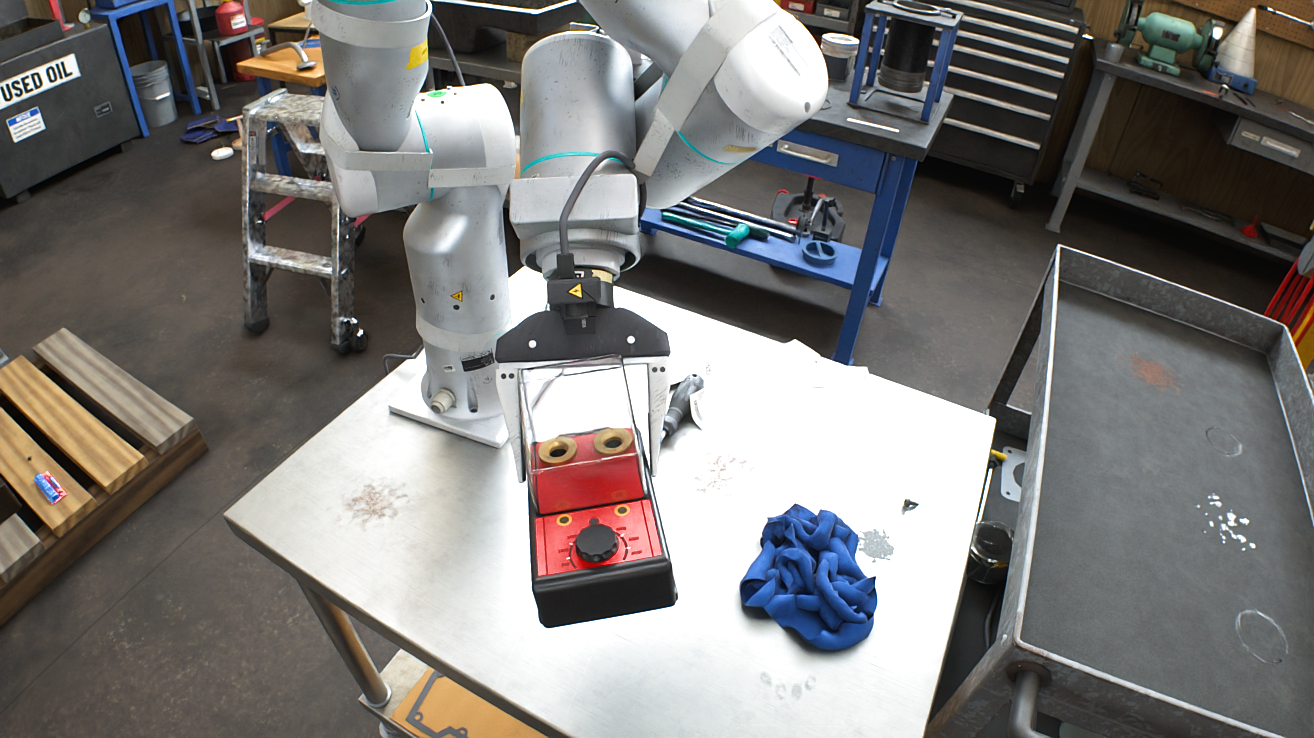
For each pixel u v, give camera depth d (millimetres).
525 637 732
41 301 2517
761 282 2859
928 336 2648
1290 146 2623
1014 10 3045
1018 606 675
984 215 3494
